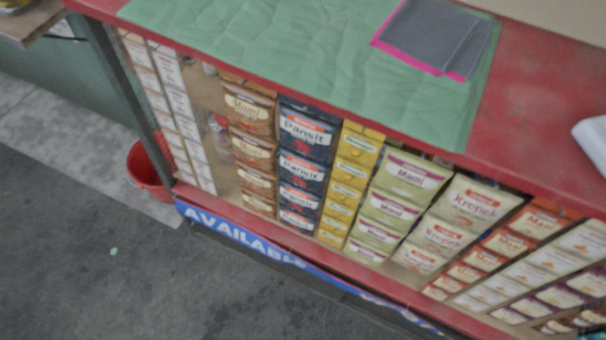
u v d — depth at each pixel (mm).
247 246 1398
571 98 639
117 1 699
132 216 1771
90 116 2044
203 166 1166
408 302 1193
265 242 1305
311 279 1488
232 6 700
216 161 1413
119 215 1770
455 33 688
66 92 2014
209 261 1685
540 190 558
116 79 890
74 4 707
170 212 1791
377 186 830
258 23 685
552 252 743
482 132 592
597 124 568
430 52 659
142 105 1742
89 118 2037
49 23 1103
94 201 1799
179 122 1006
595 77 667
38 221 1734
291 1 721
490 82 647
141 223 1757
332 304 1621
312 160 867
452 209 739
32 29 1069
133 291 1603
